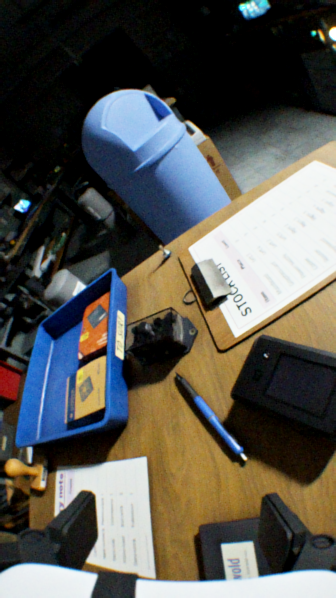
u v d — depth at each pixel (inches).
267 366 8.65
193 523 8.06
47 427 16.53
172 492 9.32
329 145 14.60
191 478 9.27
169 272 17.56
